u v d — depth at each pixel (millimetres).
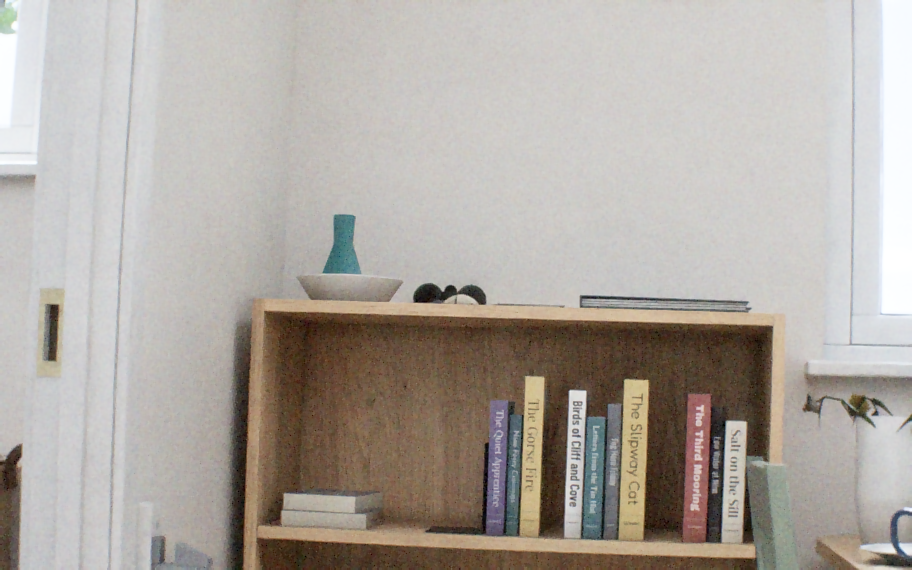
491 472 2418
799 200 2698
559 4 2767
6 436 2817
